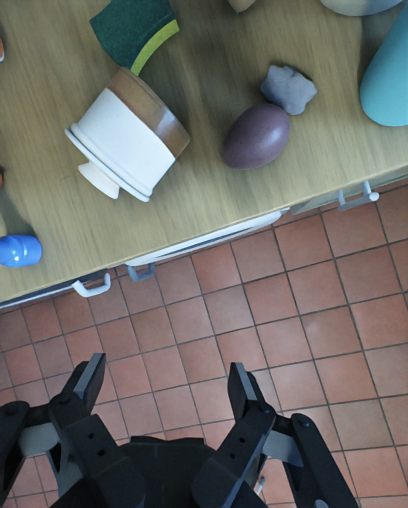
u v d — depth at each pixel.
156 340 1.379
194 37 0.344
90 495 0.094
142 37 0.330
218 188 0.353
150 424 1.424
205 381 1.342
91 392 0.148
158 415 1.411
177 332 1.351
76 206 0.398
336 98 0.316
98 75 0.374
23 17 0.389
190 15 0.343
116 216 0.387
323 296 1.191
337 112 0.317
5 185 0.420
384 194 1.112
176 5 0.345
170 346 1.367
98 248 0.397
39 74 0.392
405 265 1.117
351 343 1.185
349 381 1.200
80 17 0.372
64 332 1.488
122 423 1.459
